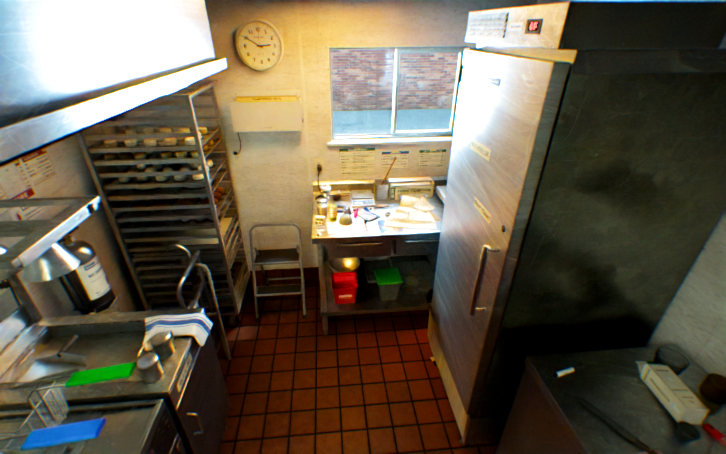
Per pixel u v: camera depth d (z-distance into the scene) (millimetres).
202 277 2281
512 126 1193
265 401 2245
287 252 2881
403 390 2308
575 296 1409
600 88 1007
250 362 2508
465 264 1671
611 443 1128
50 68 490
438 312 2139
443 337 2064
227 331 2766
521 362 1584
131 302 2562
